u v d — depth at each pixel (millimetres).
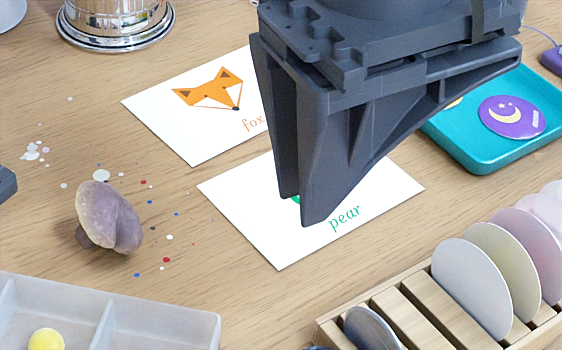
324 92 333
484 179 665
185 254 588
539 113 718
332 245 604
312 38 343
